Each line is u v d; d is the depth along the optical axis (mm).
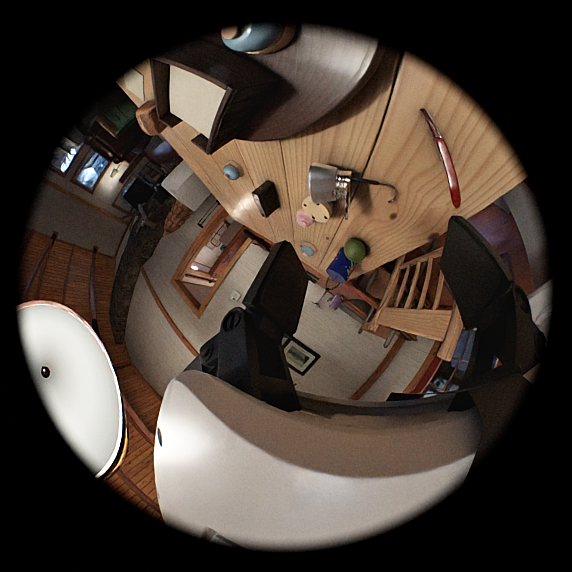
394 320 396
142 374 1907
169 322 1826
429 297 1054
